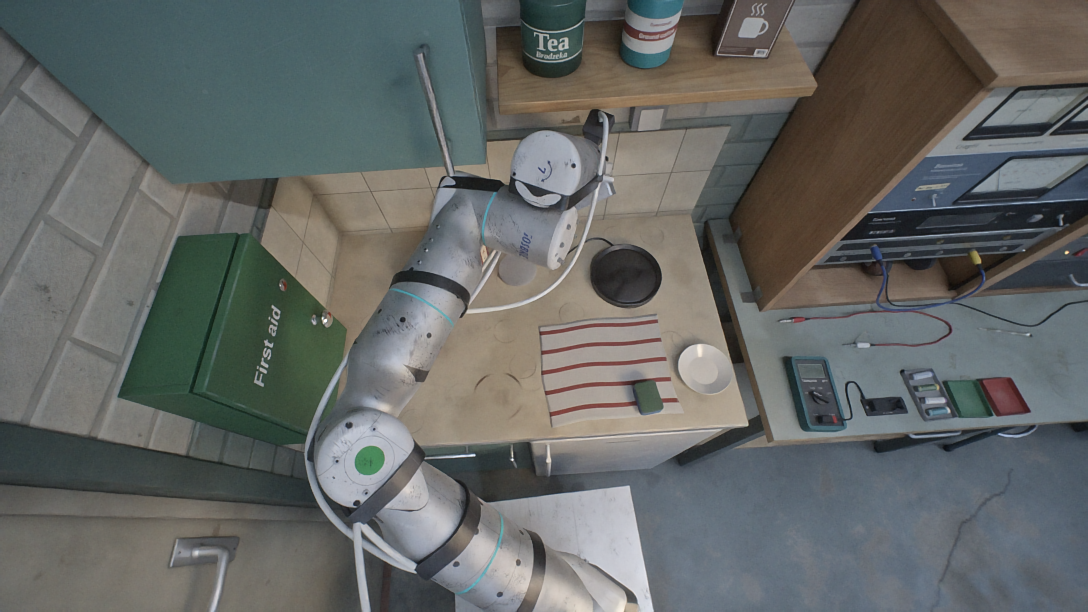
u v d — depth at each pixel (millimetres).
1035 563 1566
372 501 439
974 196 758
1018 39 545
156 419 600
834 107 799
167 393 538
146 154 570
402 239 1208
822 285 1119
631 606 570
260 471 792
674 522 1658
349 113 533
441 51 471
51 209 482
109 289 541
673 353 1036
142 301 590
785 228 976
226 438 732
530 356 1042
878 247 889
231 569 834
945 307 1105
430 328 565
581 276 1139
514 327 1078
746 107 919
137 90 490
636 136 962
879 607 1520
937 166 682
